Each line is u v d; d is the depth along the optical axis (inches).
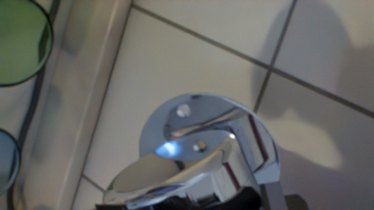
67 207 21.91
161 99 19.45
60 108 21.51
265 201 7.88
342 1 15.60
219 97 9.02
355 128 15.36
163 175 7.90
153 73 19.68
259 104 17.19
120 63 20.63
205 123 9.24
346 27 15.53
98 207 8.10
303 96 16.29
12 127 21.57
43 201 22.06
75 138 20.99
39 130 22.24
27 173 22.67
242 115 9.05
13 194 22.12
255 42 17.24
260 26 17.14
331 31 15.79
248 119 9.05
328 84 15.83
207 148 8.19
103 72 20.58
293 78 16.52
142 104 19.97
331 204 15.75
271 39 16.91
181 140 9.00
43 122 22.10
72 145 21.08
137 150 20.10
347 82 15.50
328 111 15.83
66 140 21.29
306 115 16.23
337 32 15.68
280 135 16.72
